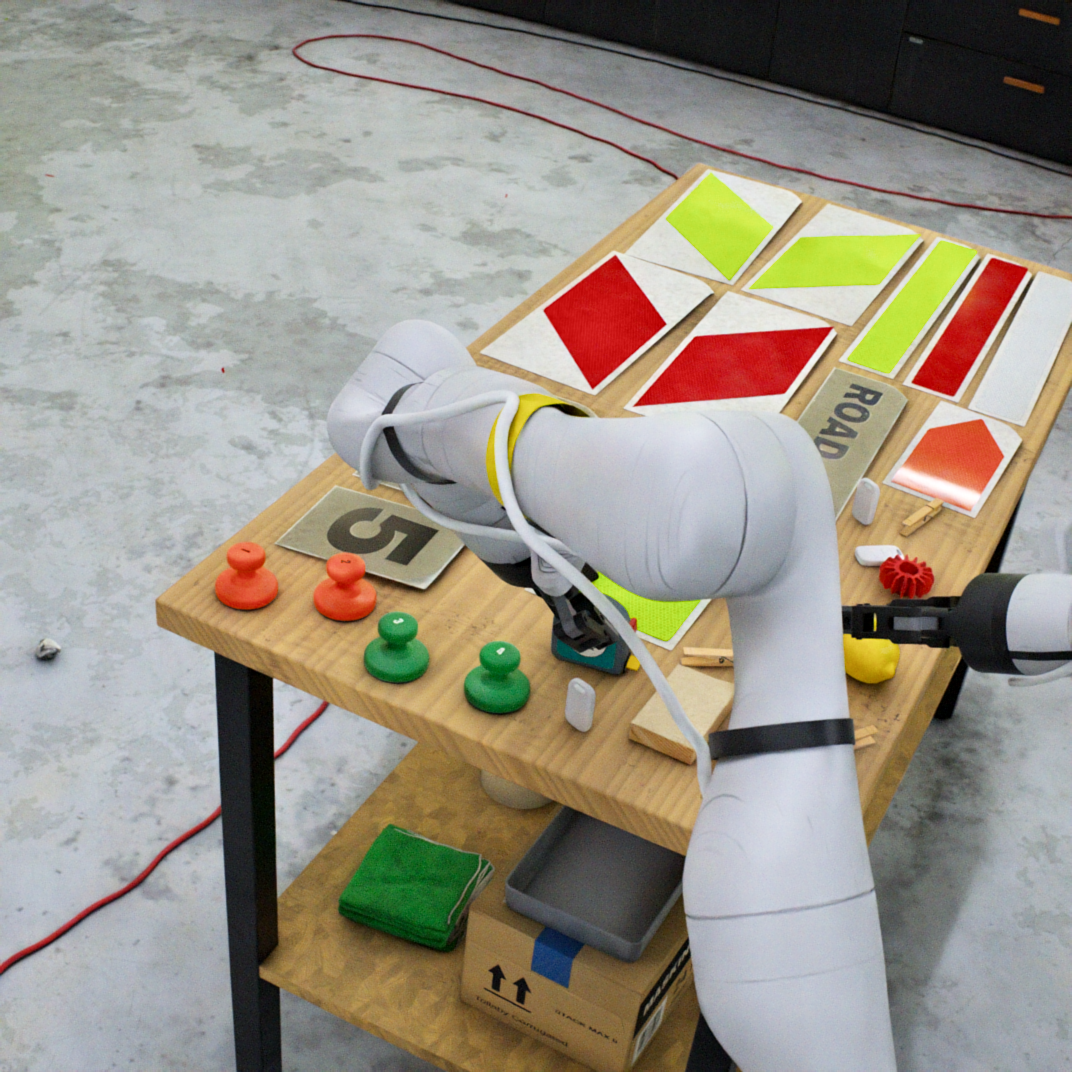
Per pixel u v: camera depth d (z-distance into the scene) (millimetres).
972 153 5187
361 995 1875
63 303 3803
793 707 764
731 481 742
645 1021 1777
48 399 3446
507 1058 1819
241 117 4855
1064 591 1116
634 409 1956
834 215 2477
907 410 2020
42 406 3421
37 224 4143
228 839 1790
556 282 2220
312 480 1773
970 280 2336
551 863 1846
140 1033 2142
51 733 2609
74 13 5568
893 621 1181
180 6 5704
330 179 4522
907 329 2194
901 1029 2264
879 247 2398
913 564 1694
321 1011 2208
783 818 736
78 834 2433
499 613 1611
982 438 1960
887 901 2471
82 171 4440
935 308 2252
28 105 4820
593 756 1453
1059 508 3453
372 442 980
